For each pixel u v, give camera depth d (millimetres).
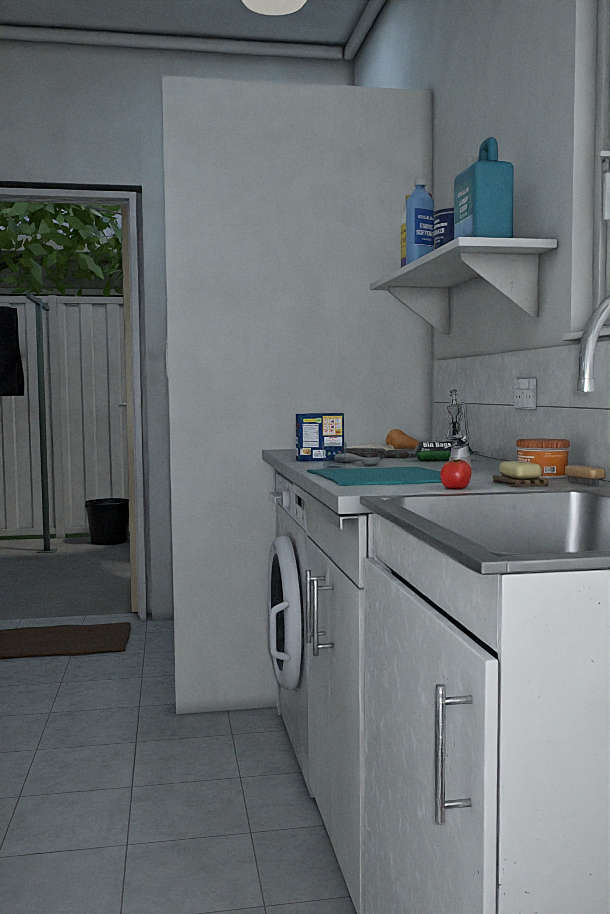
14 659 3414
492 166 1976
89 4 3453
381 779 1433
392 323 2843
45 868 1913
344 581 1669
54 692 3035
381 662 1415
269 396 2791
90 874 1888
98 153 3775
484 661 947
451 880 1077
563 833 974
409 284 2587
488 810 957
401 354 2857
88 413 6223
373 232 2808
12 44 3678
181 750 2536
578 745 968
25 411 6154
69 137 3749
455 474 1589
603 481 1721
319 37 3795
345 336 2819
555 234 1945
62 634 3741
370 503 1438
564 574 948
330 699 1847
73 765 2440
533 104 2045
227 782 2326
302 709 2294
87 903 1781
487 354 2374
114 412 6255
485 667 944
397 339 2851
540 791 964
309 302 2789
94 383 6222
